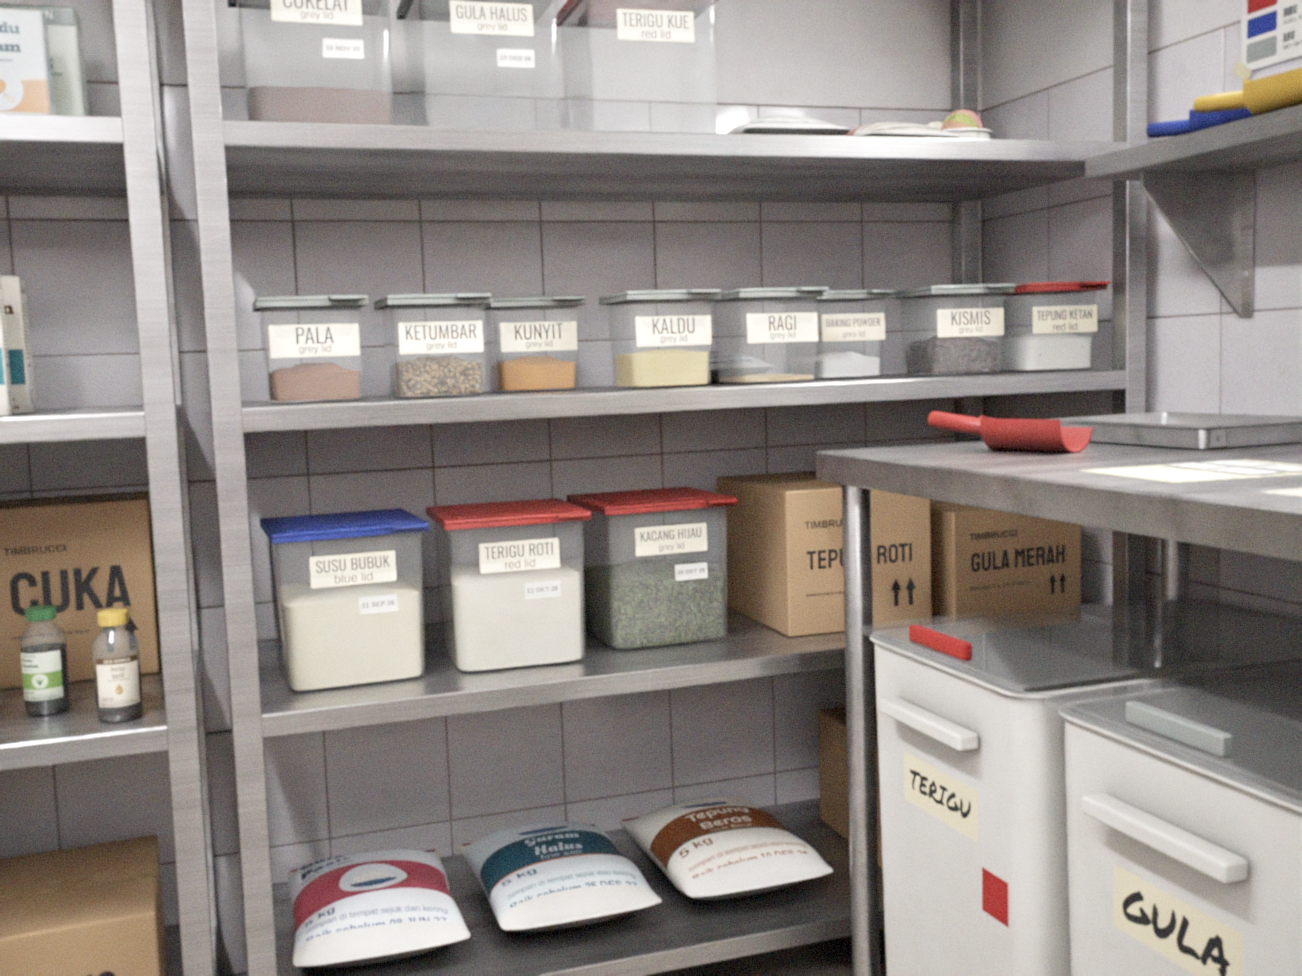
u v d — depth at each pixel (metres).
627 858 1.957
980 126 2.119
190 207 1.967
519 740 2.201
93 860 1.835
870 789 1.741
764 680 2.340
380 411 1.608
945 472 1.432
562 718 2.224
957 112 2.124
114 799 2.000
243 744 1.586
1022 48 2.267
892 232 2.351
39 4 1.884
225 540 1.560
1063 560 2.060
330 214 2.033
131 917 1.642
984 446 1.711
